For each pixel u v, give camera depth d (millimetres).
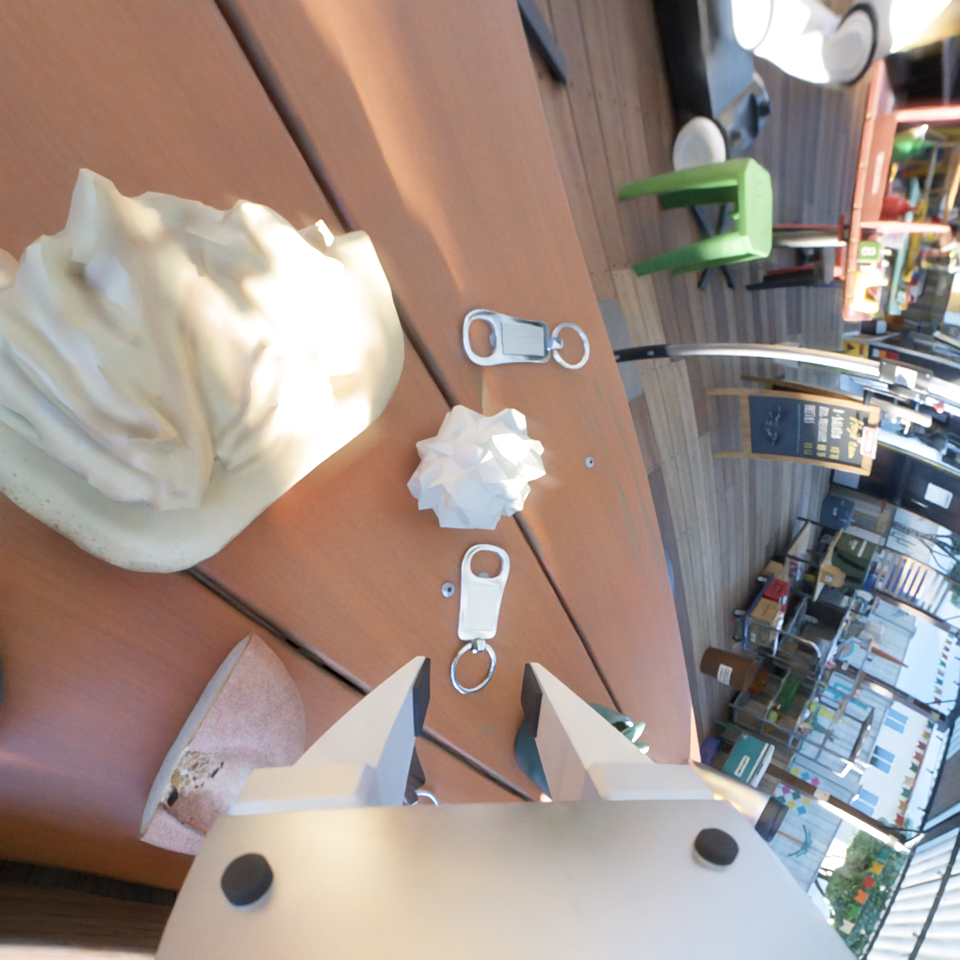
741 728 4743
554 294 56
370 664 139
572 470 161
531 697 111
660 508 1473
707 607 2525
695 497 1624
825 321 1023
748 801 606
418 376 60
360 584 113
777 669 4842
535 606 209
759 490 2139
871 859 9286
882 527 3669
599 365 111
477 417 84
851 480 3180
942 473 2273
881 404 1112
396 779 71
